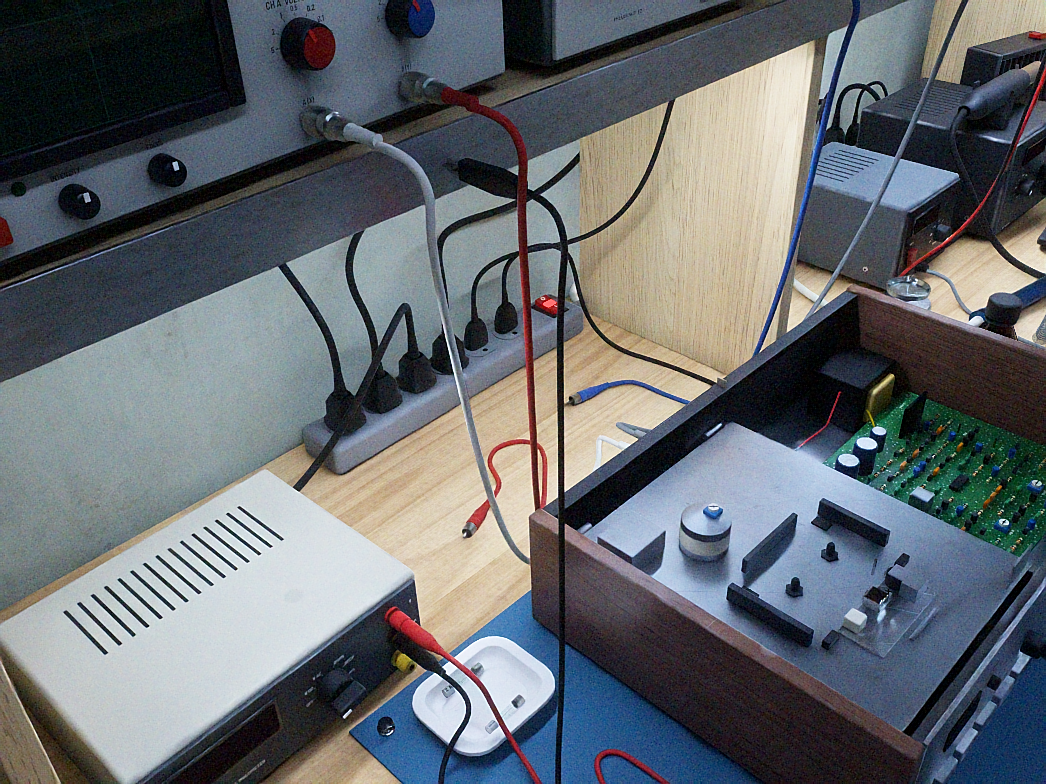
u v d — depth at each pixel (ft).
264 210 1.438
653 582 1.973
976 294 3.556
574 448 2.902
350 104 1.528
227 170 1.405
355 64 1.508
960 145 3.766
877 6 2.522
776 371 2.780
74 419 2.454
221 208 1.387
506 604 2.410
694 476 2.373
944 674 1.876
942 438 2.715
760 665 1.806
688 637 1.924
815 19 2.330
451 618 2.379
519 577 2.483
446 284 2.948
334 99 1.501
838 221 3.555
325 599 2.076
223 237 1.406
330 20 1.445
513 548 2.110
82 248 1.325
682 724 2.105
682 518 2.138
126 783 1.738
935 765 1.792
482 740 2.035
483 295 3.380
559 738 1.926
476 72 1.708
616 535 2.129
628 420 3.005
